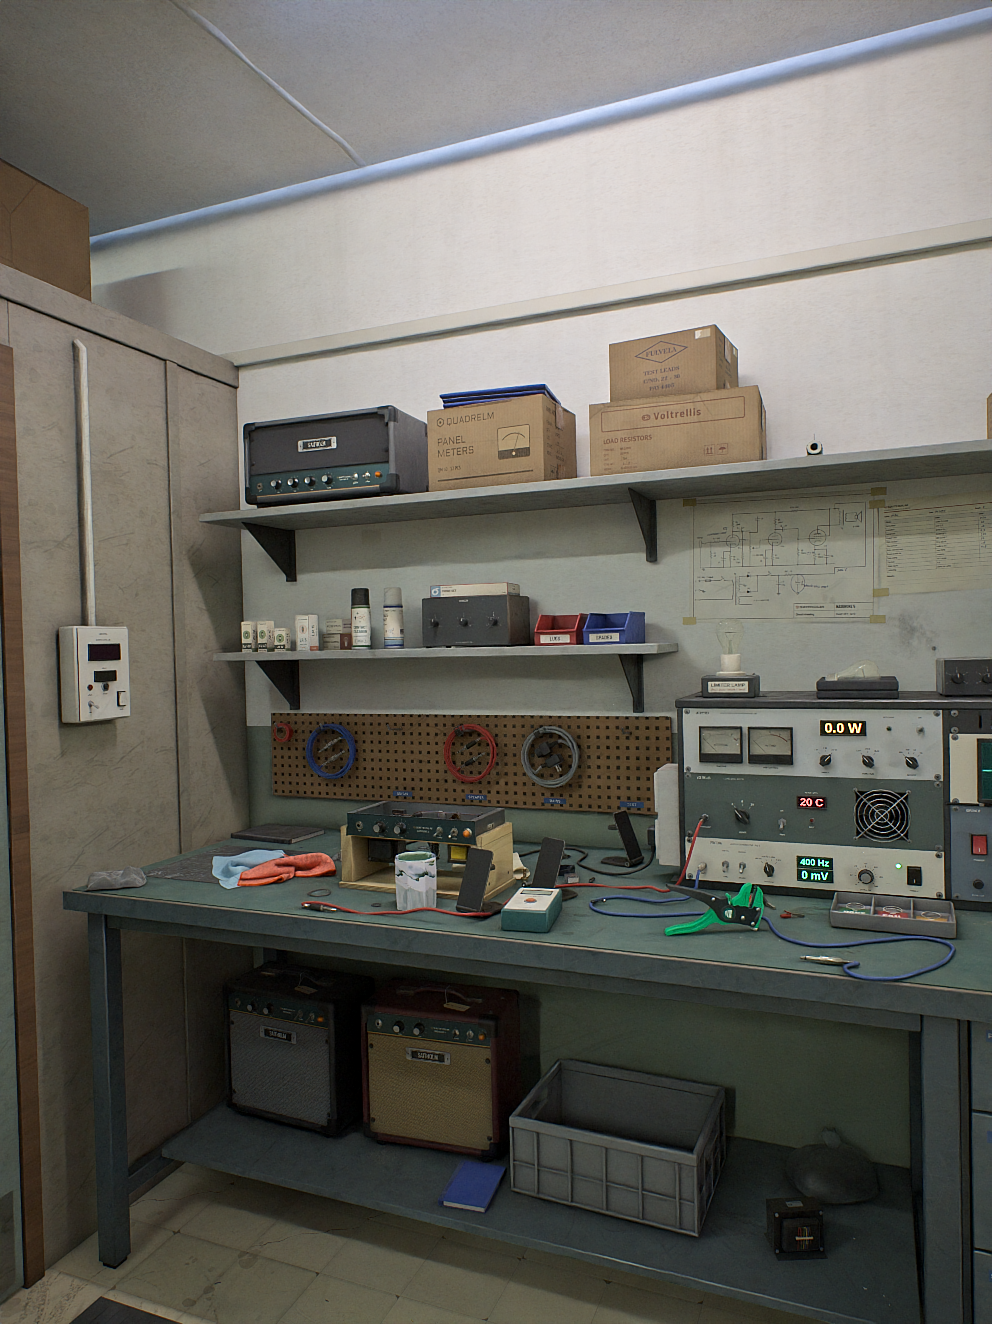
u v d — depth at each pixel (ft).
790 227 6.844
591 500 7.195
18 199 7.230
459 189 7.868
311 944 5.925
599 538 7.478
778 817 5.955
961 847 5.548
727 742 6.060
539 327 7.625
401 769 8.173
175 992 7.930
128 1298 6.359
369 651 7.436
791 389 6.873
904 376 6.575
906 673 6.625
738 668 6.294
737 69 6.933
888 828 5.892
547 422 6.826
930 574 6.539
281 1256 6.760
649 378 6.510
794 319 6.851
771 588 6.962
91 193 8.578
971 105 6.364
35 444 6.674
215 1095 8.391
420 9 6.196
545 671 7.691
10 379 6.441
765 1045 7.083
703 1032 7.265
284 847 7.762
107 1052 6.600
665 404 6.377
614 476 6.478
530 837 7.785
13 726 6.424
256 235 8.686
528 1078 7.855
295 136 7.701
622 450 6.492
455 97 7.204
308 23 6.309
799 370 6.848
